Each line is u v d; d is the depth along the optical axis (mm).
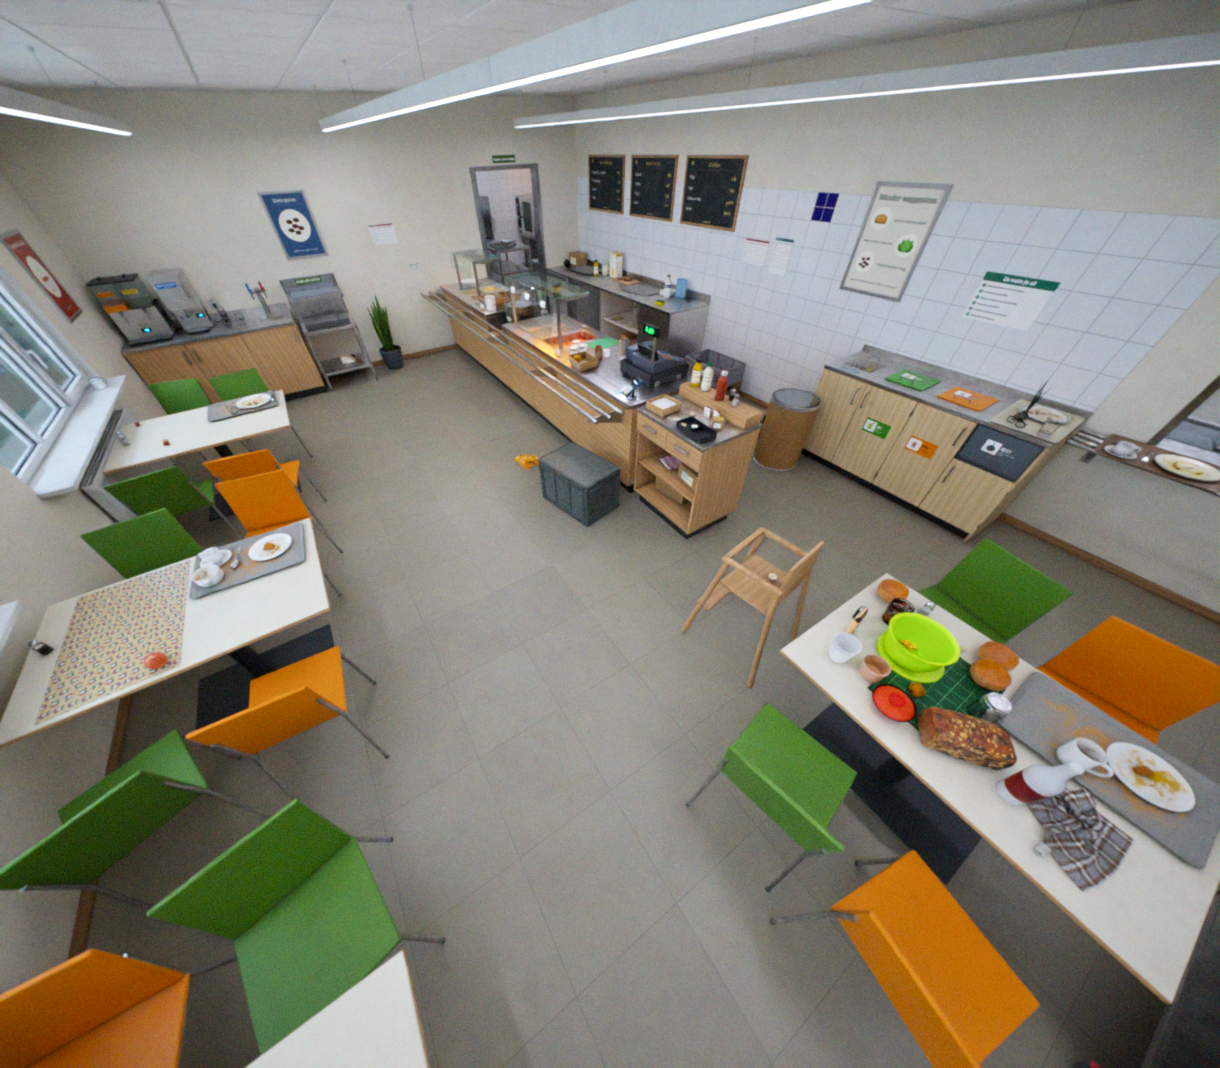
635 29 913
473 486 3901
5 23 1823
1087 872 1209
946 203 2931
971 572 2176
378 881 1815
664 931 1678
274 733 1739
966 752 1397
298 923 1384
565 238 6497
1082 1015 1493
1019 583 2001
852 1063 1429
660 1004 1537
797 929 1673
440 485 3925
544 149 5674
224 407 3583
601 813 1978
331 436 4649
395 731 2280
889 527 3356
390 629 2764
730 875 1800
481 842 1908
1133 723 1779
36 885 1314
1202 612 2670
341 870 1483
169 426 3369
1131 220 2334
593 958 1628
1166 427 2506
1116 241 2402
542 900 1756
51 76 3015
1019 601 2011
